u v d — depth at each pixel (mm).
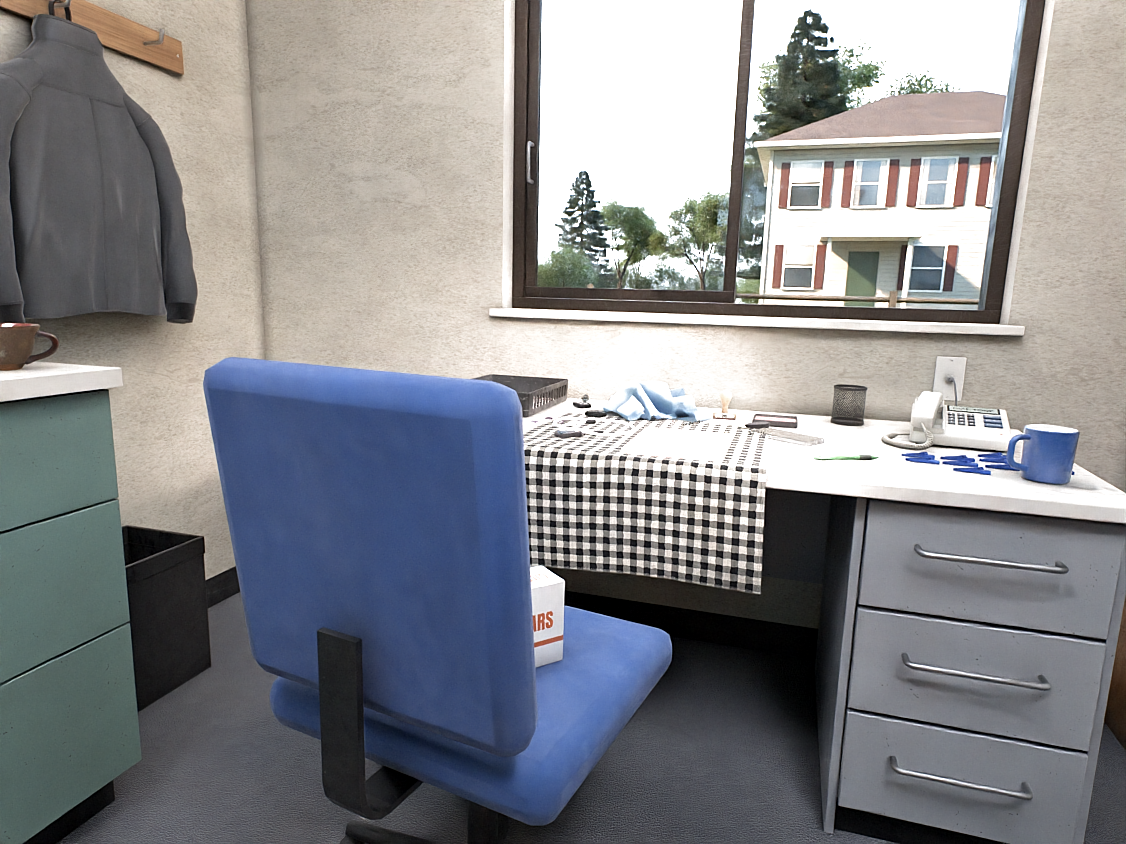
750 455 1463
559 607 1087
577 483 1425
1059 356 1827
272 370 827
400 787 942
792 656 2159
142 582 1775
